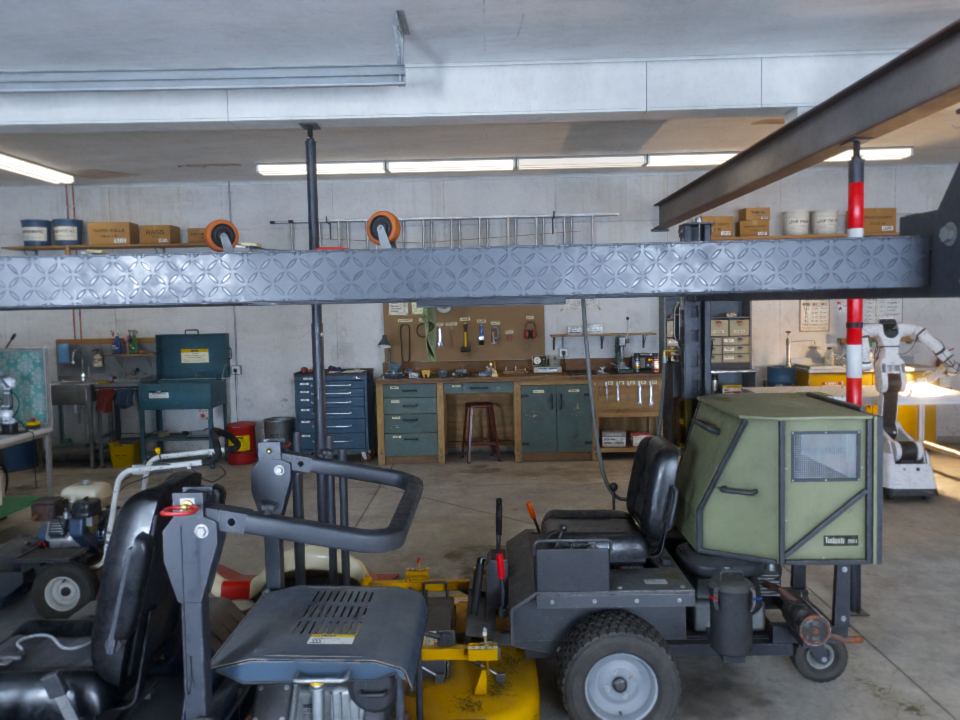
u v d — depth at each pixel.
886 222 8.241
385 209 8.596
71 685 2.039
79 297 1.791
